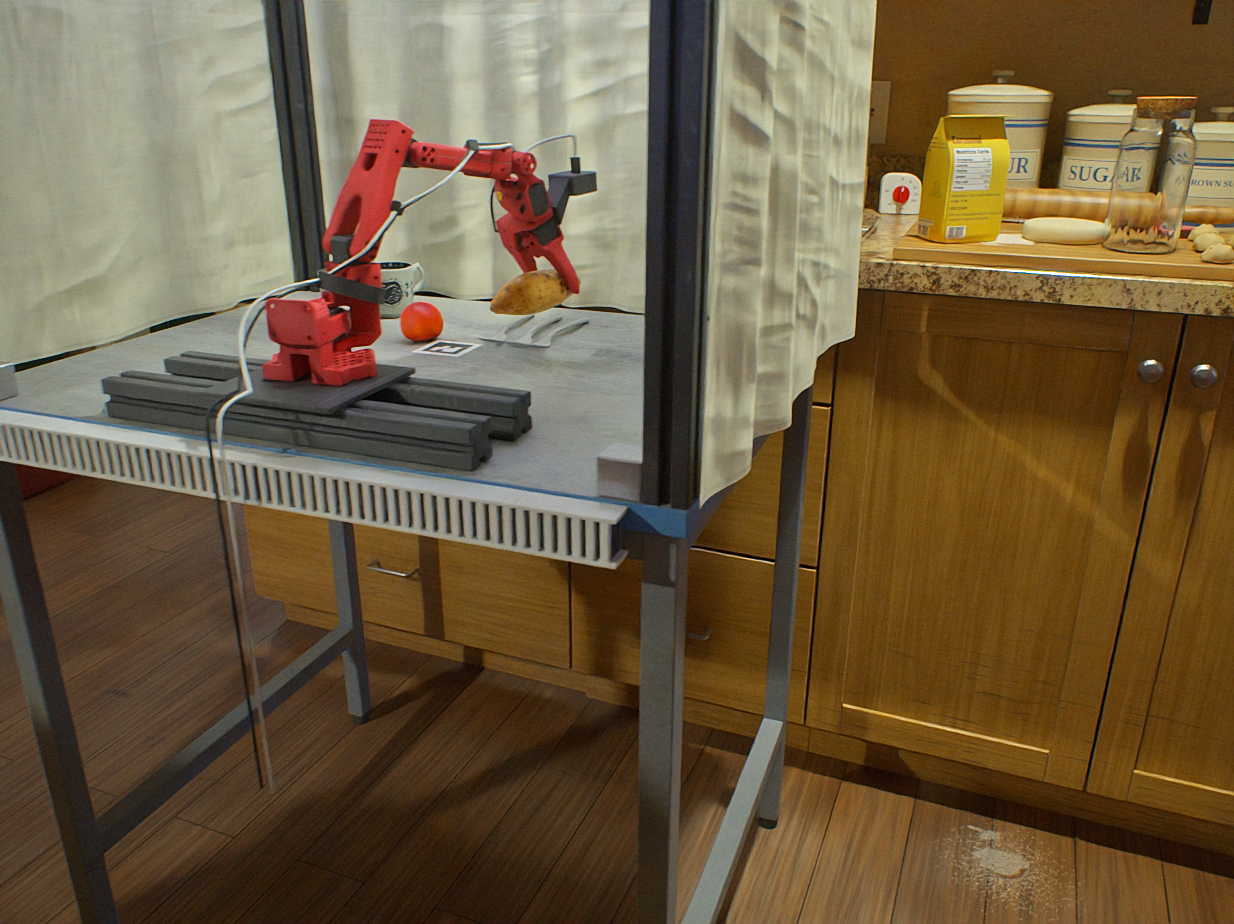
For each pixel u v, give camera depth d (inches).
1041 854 62.93
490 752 72.18
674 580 33.01
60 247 48.18
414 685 80.09
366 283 39.19
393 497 34.02
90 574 97.67
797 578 59.11
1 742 72.97
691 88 27.08
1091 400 54.78
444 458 34.73
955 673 63.29
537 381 44.97
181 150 54.51
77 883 52.15
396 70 59.13
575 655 74.23
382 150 38.60
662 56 27.07
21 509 45.19
